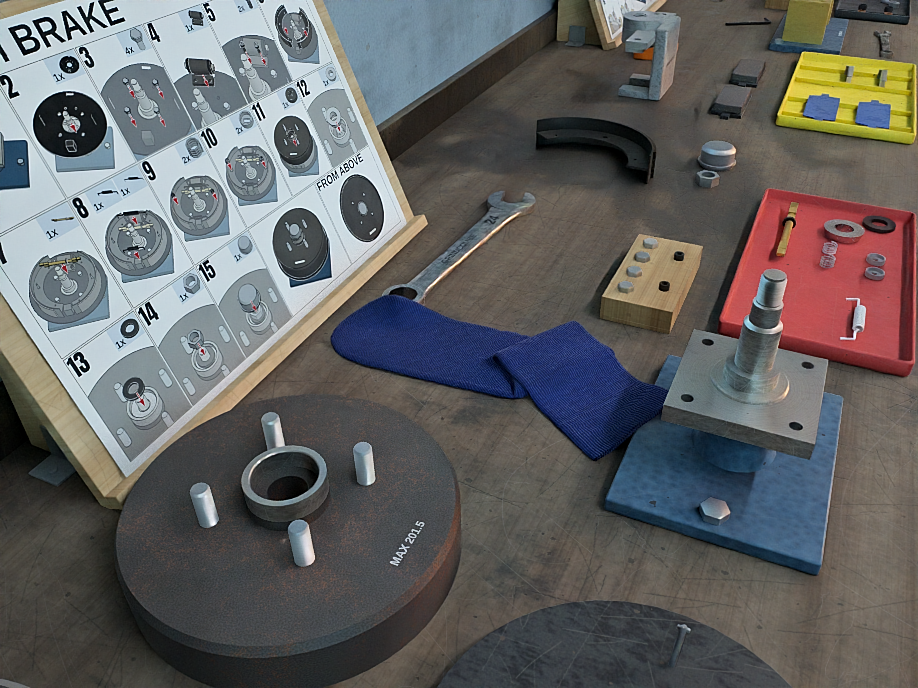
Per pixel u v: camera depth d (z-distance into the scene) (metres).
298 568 0.460
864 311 0.716
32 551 0.526
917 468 0.573
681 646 0.453
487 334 0.713
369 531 0.482
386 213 0.839
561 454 0.592
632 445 0.581
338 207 0.776
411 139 1.069
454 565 0.496
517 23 1.346
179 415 0.604
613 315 0.728
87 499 0.563
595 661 0.444
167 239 0.608
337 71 0.791
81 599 0.494
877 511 0.541
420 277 0.780
